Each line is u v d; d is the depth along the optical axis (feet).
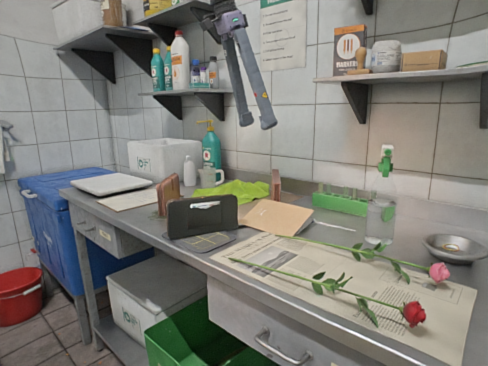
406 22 2.857
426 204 3.007
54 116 6.453
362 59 2.726
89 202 3.788
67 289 5.299
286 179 4.101
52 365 4.890
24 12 5.886
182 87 4.537
